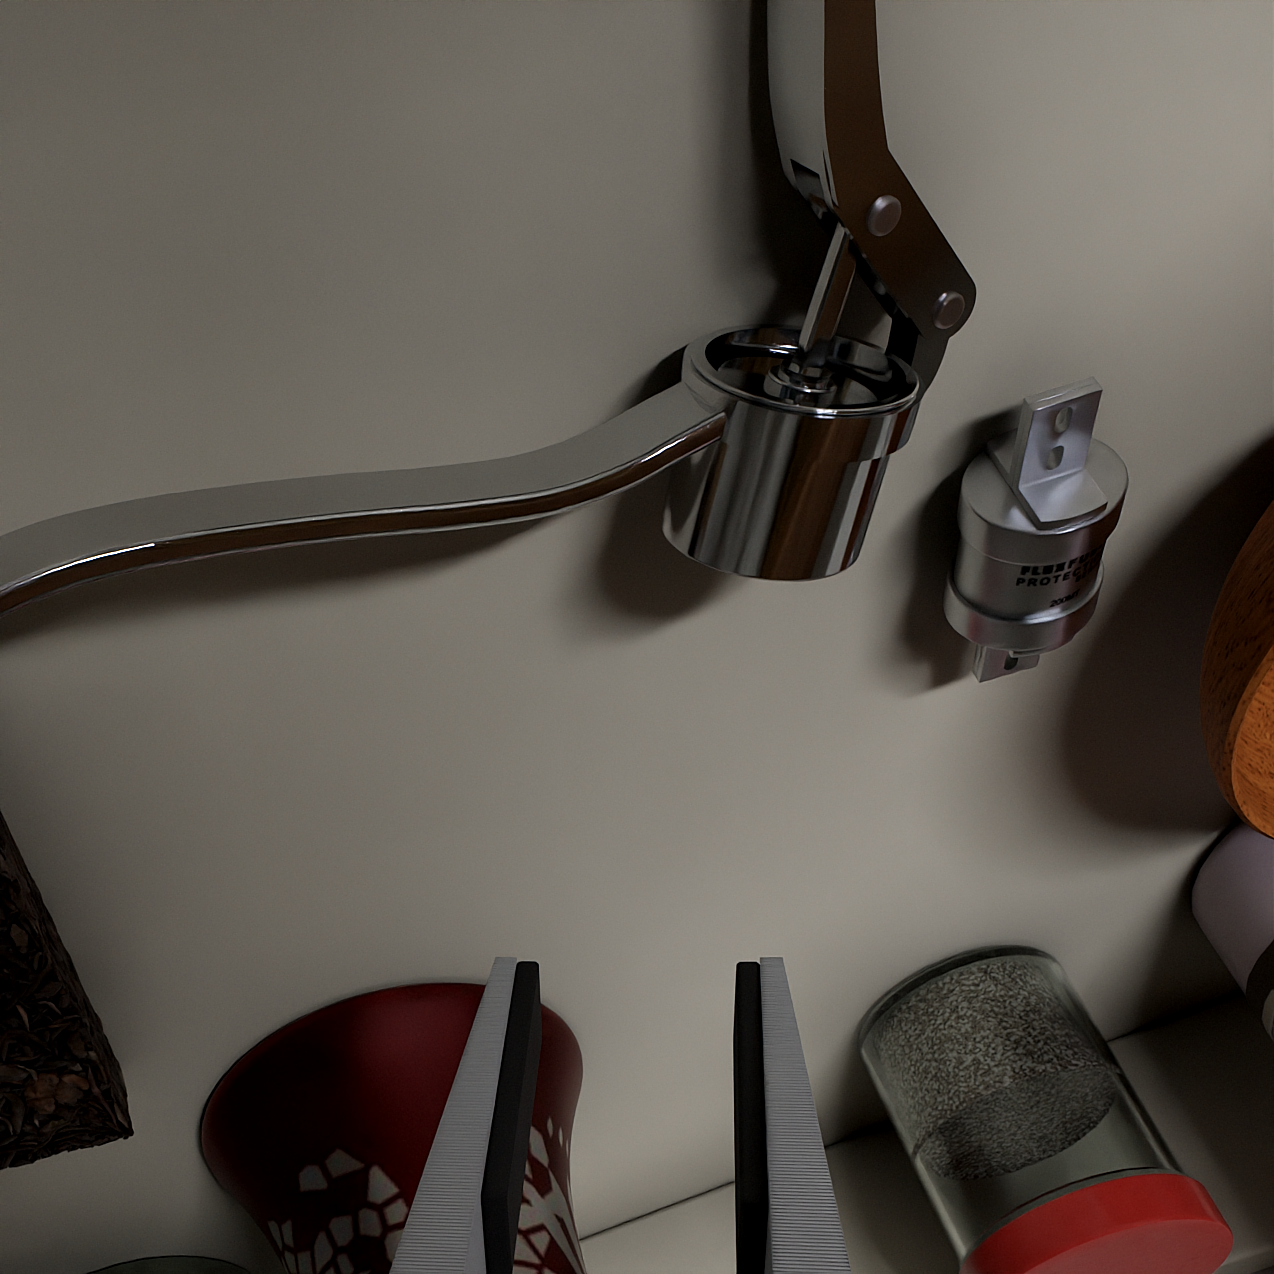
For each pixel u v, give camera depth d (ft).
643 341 1.003
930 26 0.897
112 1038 1.428
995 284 1.025
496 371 0.998
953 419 1.096
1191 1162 1.685
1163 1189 1.426
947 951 1.583
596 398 1.027
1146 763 1.420
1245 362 1.112
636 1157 1.774
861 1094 1.764
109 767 1.182
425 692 1.187
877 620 1.223
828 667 1.251
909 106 0.928
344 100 0.861
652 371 1.020
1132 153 0.979
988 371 1.073
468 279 0.949
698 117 0.907
